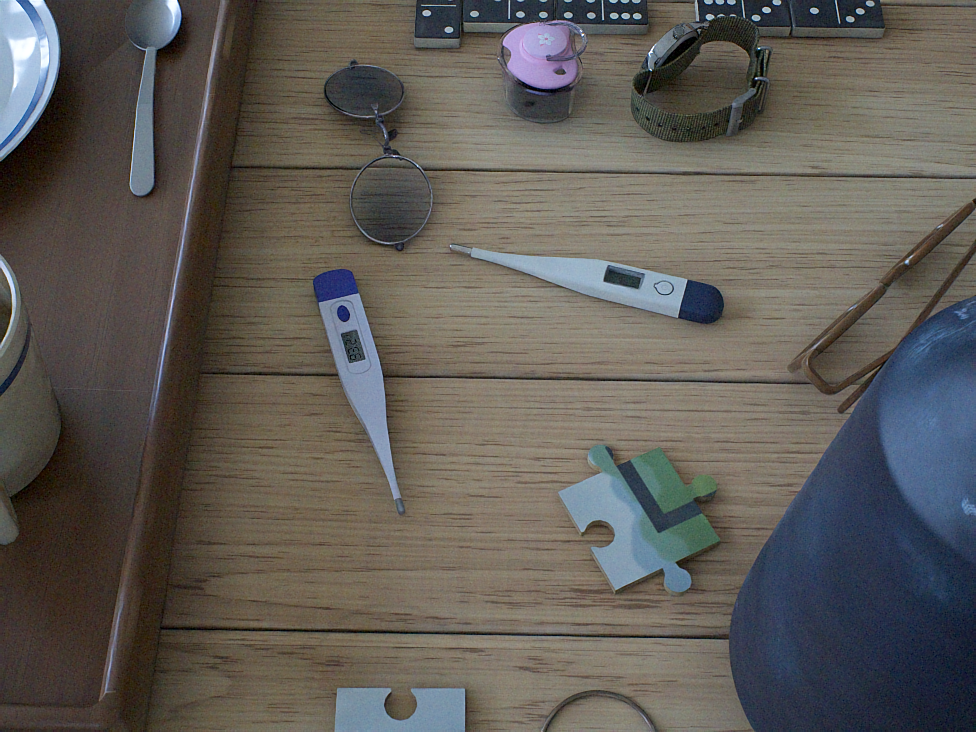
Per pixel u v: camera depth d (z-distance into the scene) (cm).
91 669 53.3
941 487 37.6
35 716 48.7
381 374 60.4
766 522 57.5
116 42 71.5
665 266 64.6
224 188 65.8
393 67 71.6
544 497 58.1
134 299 62.7
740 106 67.3
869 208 66.6
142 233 64.8
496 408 60.5
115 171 66.8
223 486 58.4
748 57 72.0
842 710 45.9
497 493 58.2
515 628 55.0
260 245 65.3
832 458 43.8
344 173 67.7
